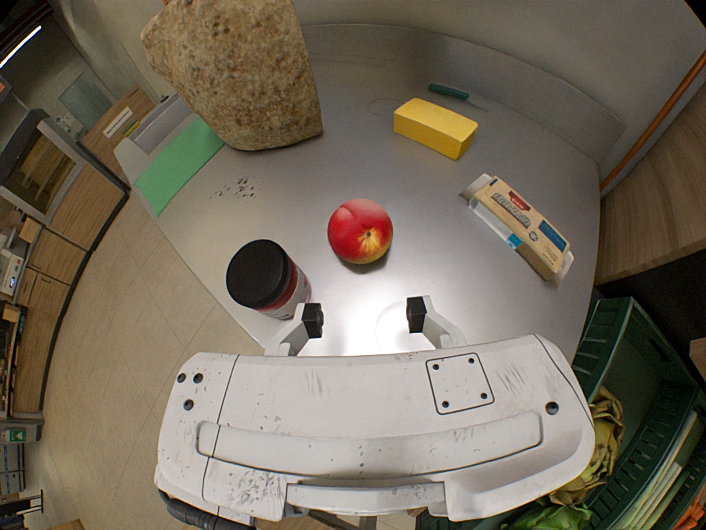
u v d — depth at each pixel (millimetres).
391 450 68
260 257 199
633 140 184
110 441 970
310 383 91
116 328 1317
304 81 248
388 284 259
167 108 715
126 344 1253
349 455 68
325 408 82
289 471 64
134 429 1012
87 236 1557
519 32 204
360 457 67
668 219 121
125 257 1562
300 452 70
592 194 262
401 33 335
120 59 988
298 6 363
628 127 176
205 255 308
